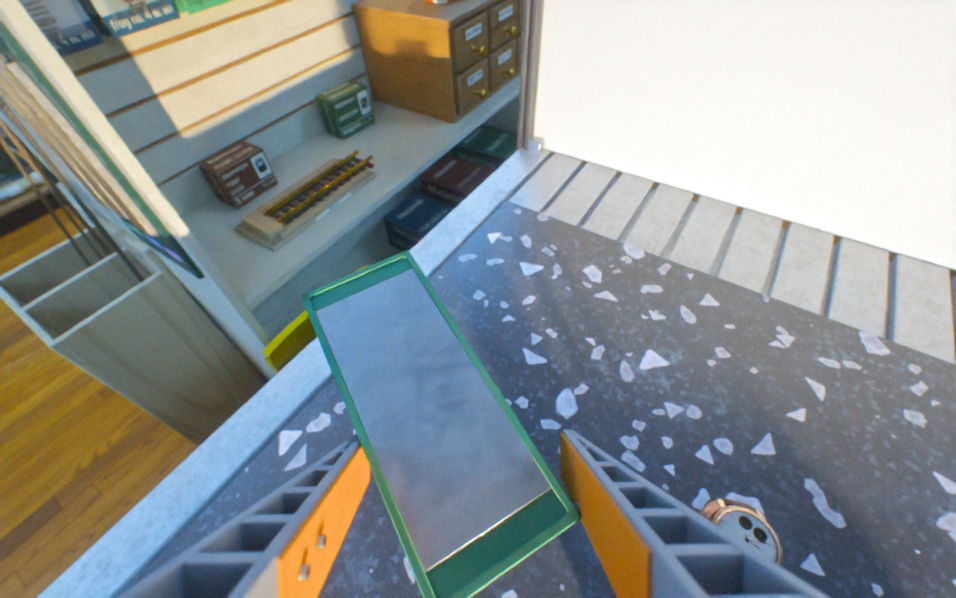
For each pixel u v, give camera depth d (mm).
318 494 103
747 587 78
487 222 541
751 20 416
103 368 832
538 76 581
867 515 305
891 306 437
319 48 1063
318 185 974
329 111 1080
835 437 343
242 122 975
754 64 438
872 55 384
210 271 674
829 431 346
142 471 1147
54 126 488
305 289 1392
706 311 432
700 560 78
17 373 1377
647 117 535
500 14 1103
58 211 1965
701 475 328
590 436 352
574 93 569
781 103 446
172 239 628
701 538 88
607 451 344
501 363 403
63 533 1054
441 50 1025
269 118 1026
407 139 1117
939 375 374
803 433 346
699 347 404
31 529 1063
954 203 420
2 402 1308
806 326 414
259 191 973
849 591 277
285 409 384
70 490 1122
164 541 318
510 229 530
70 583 302
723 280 458
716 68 459
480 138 1586
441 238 529
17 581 990
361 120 1144
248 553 79
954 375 373
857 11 372
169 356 940
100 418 1257
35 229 1882
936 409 354
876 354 391
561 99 585
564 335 421
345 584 292
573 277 471
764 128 470
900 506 308
